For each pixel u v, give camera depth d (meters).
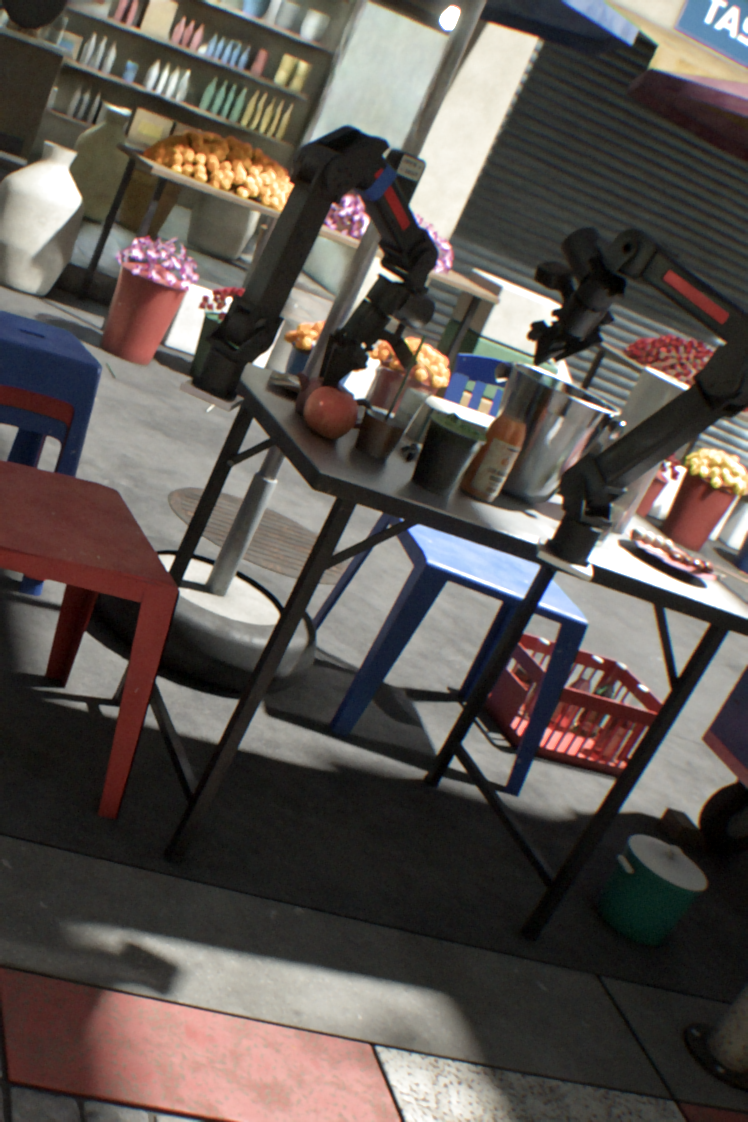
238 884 2.261
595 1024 2.241
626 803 3.184
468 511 2.014
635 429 1.819
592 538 1.893
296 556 3.972
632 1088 2.103
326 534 1.992
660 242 1.834
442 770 2.859
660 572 2.148
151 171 5.548
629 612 4.850
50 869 2.112
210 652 2.872
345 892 2.356
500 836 2.775
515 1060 2.068
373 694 2.918
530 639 3.426
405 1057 1.983
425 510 1.955
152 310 5.432
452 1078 1.973
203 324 5.654
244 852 2.361
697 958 2.590
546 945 2.430
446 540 3.040
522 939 2.420
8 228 5.898
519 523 2.072
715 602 2.108
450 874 2.549
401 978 2.171
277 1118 1.767
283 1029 1.946
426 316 2.138
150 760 2.543
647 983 2.431
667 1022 2.327
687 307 1.754
